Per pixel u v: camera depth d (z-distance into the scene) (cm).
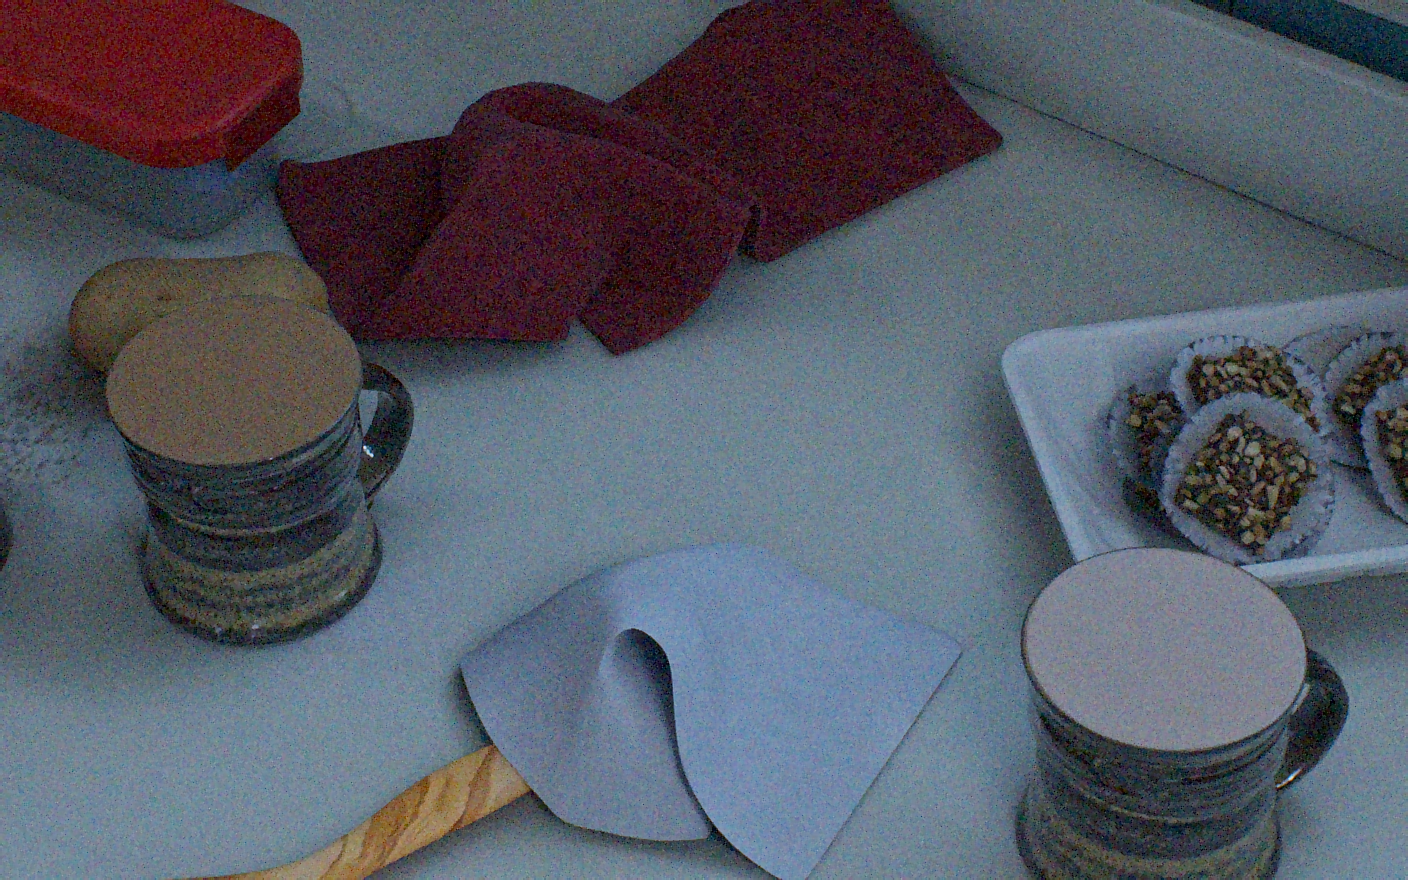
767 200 140.6
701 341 134.8
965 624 121.9
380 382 123.4
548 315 133.6
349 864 111.5
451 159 138.6
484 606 123.1
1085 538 120.6
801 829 113.7
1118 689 106.2
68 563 125.3
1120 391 129.9
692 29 152.4
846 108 143.8
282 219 141.7
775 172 141.3
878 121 144.1
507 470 128.9
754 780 114.9
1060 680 106.6
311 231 140.4
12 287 138.4
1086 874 110.0
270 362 119.6
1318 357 128.9
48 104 137.6
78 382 133.5
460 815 113.4
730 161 141.8
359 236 140.1
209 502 117.2
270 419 117.2
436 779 114.6
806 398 132.0
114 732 118.4
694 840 113.9
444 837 114.2
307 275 132.3
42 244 140.7
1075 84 144.3
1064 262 138.4
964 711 118.4
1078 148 144.7
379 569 124.3
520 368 133.7
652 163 134.6
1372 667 119.8
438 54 151.2
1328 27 138.3
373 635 122.0
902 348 134.3
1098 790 106.8
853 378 132.9
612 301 136.3
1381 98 134.1
